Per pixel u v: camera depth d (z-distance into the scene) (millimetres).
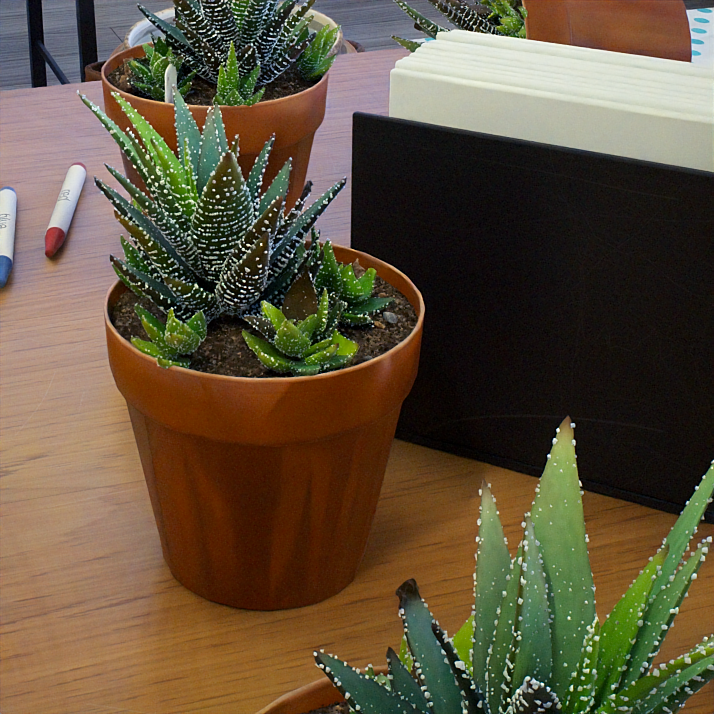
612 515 521
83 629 474
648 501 523
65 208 733
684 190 488
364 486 473
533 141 510
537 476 542
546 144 508
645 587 275
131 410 481
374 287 500
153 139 475
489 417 543
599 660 280
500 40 558
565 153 504
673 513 521
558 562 292
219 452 454
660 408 512
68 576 497
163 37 2380
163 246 478
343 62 936
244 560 471
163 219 443
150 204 436
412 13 748
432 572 495
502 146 514
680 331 502
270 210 437
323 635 469
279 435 447
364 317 464
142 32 2319
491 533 304
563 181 507
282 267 474
